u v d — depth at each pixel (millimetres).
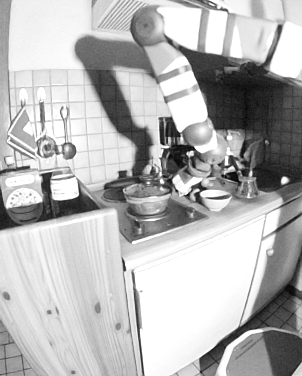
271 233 901
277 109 1241
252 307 1015
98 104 944
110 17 739
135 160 1110
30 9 677
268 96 1275
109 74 932
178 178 589
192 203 829
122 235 605
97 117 958
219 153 453
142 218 694
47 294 391
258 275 927
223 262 725
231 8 716
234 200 841
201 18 286
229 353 747
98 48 877
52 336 416
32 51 741
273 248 939
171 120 975
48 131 861
